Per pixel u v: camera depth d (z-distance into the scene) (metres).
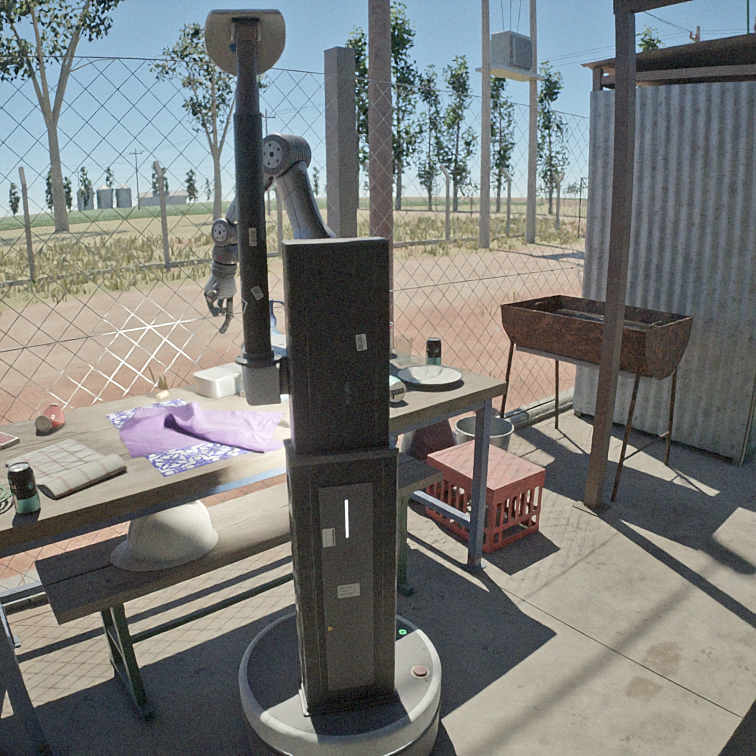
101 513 1.238
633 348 2.518
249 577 2.196
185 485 1.355
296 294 1.037
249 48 0.956
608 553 2.279
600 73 3.163
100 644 1.801
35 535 1.153
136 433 1.605
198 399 1.890
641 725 1.443
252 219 1.034
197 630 1.897
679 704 1.496
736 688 1.519
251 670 1.421
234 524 1.743
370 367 1.103
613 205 2.269
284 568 2.255
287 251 1.014
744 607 1.871
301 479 1.119
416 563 2.277
